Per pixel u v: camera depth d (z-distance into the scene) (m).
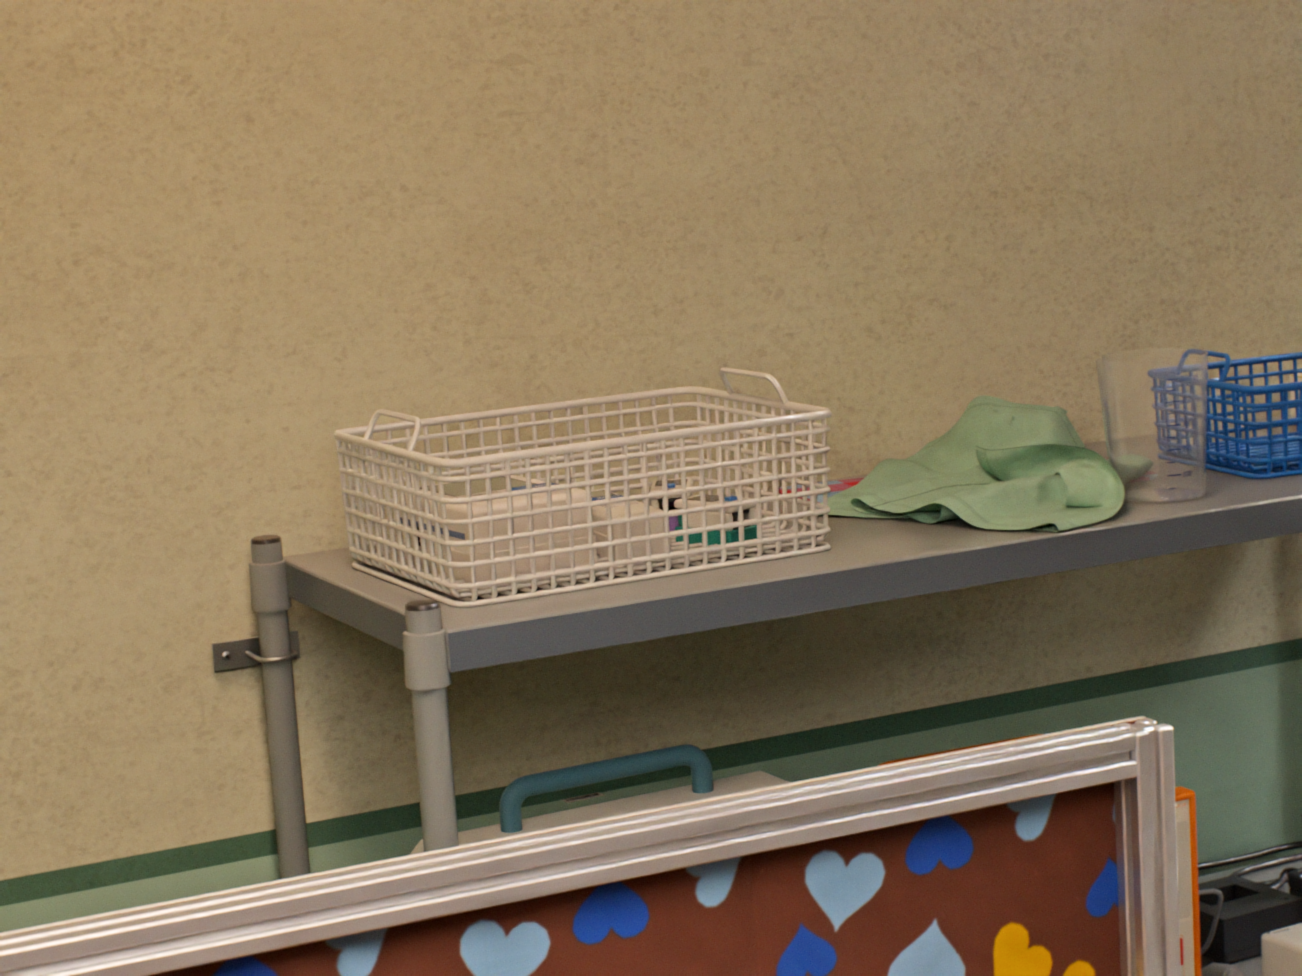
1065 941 1.821
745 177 2.433
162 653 2.245
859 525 2.226
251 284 2.242
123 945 1.509
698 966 1.702
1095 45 2.582
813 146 2.460
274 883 1.575
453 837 1.936
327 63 2.249
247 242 2.236
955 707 2.600
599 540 2.115
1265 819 2.784
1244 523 2.215
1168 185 2.639
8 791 2.202
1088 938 1.829
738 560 2.086
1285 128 2.693
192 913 1.527
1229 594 2.730
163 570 2.237
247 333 2.245
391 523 2.079
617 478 2.026
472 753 2.381
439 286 2.316
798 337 2.476
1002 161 2.551
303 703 2.305
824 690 2.533
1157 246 2.641
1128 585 2.673
